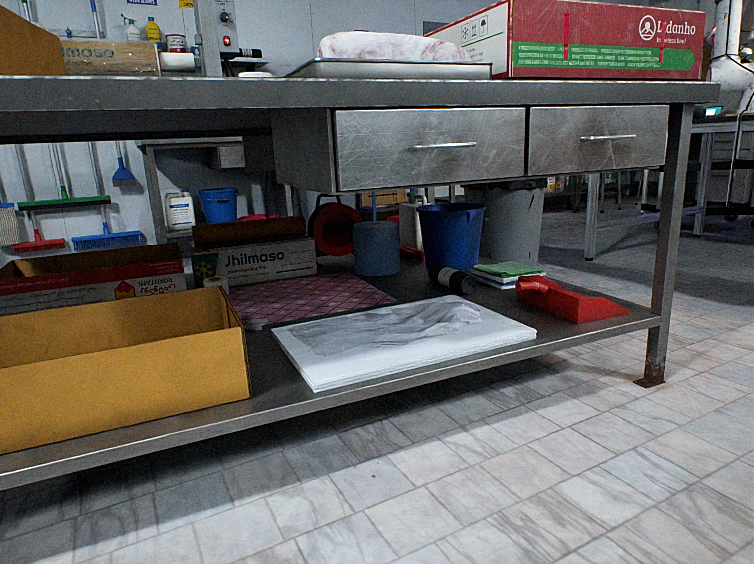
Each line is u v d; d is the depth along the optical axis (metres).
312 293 1.856
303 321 1.559
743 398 1.424
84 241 3.667
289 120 1.179
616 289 2.488
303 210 3.948
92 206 3.645
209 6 1.622
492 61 1.144
